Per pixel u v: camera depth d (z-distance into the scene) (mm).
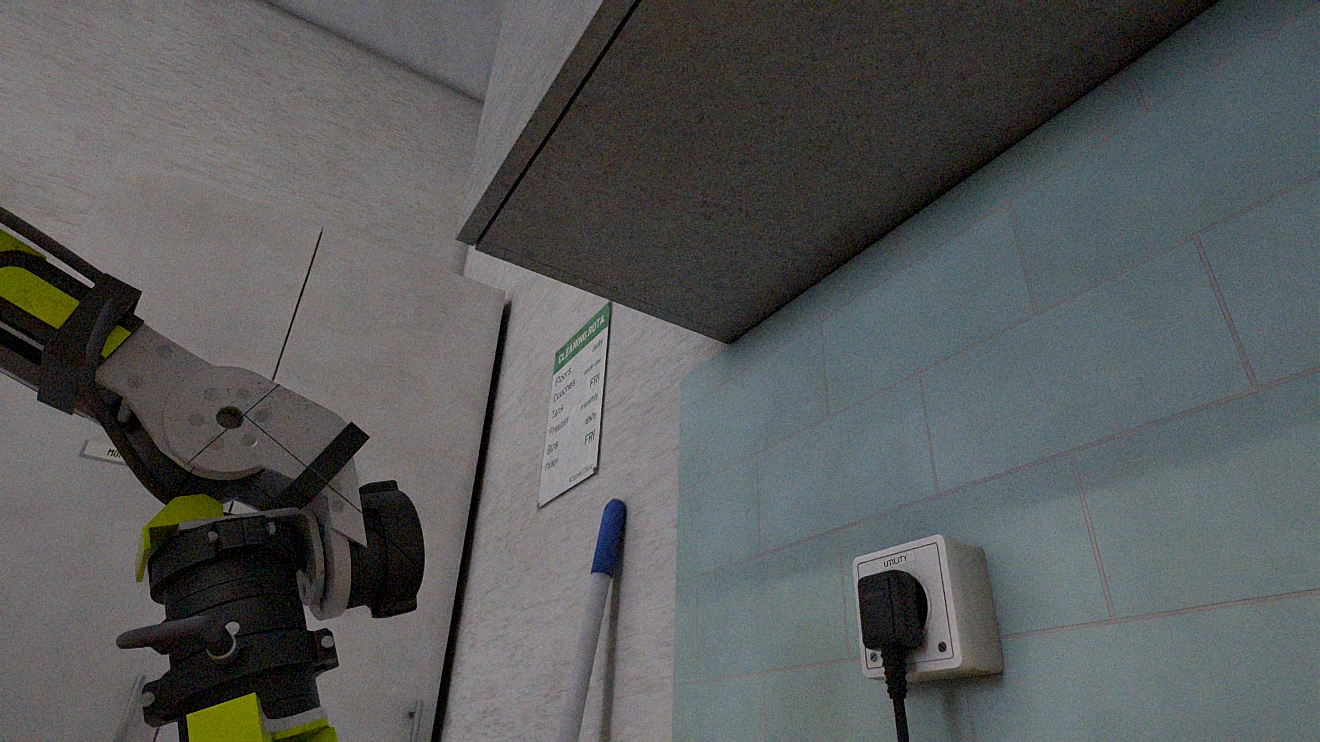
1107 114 503
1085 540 433
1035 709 429
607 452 1041
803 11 480
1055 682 424
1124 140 486
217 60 2175
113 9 2068
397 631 1300
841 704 551
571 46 519
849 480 611
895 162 591
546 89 548
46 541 1096
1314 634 334
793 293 751
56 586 1082
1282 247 390
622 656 849
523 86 628
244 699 264
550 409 1280
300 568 394
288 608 353
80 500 1137
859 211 642
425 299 1591
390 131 2400
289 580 364
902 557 491
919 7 474
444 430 1495
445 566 1389
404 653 1292
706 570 745
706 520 771
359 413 1418
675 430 895
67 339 333
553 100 553
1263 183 406
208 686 315
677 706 721
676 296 763
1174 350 421
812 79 525
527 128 577
